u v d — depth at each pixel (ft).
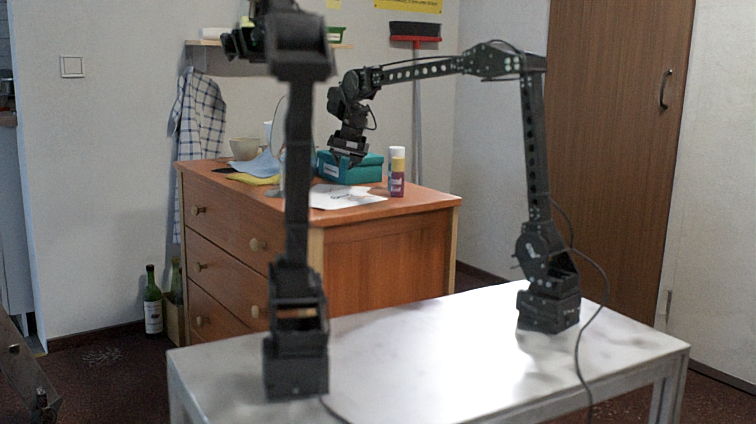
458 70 4.519
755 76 7.082
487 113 10.616
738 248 7.462
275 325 3.330
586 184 9.046
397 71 4.931
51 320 8.035
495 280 10.886
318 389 3.335
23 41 7.231
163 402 7.074
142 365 7.876
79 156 7.842
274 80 9.158
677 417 4.135
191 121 8.295
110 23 7.736
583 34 8.790
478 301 4.660
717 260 7.684
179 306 8.338
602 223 8.906
